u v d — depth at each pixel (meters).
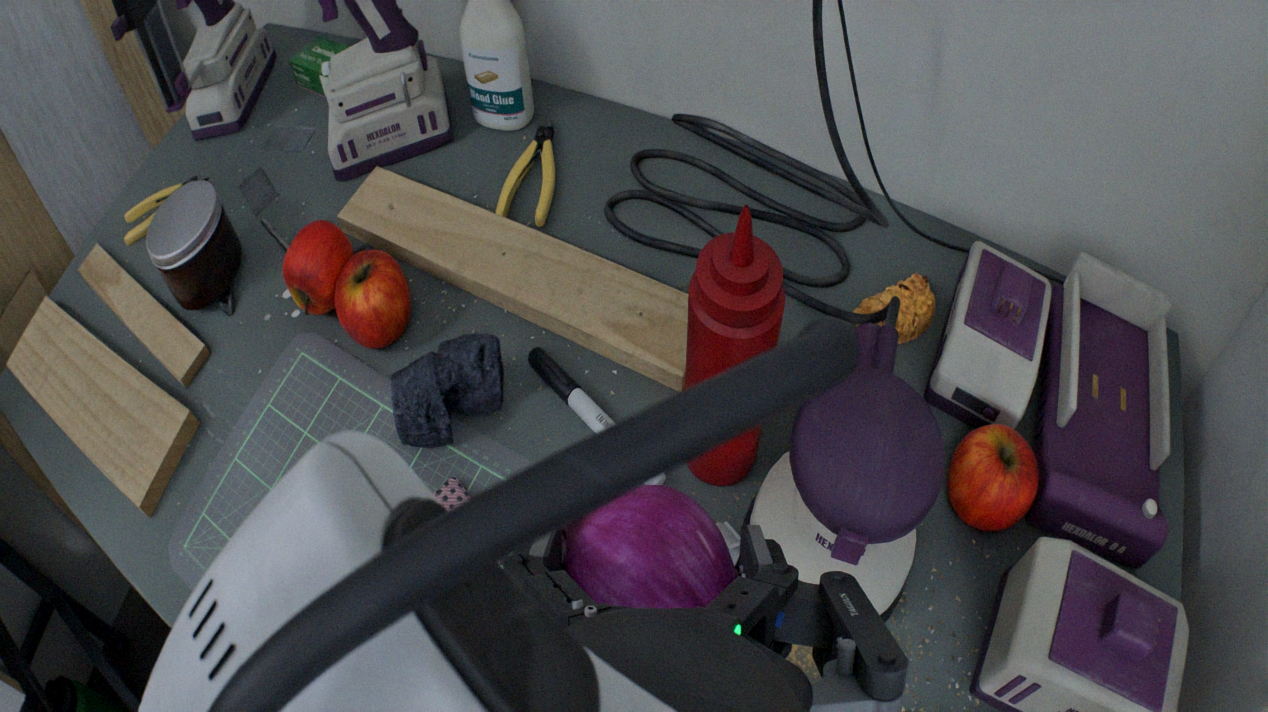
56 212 0.774
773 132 0.675
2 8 0.582
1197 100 0.437
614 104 0.722
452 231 0.609
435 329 0.581
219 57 0.664
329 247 0.547
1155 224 0.533
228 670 0.067
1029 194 0.587
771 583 0.218
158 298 0.602
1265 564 0.406
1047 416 0.508
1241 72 0.397
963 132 0.579
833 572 0.222
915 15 0.526
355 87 0.612
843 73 0.596
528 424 0.538
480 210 0.622
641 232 0.633
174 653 0.071
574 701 0.076
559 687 0.077
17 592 0.869
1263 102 0.399
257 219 0.651
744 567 0.257
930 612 0.465
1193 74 0.426
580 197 0.655
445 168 0.677
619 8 0.645
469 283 0.589
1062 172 0.554
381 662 0.064
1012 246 0.634
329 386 0.549
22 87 0.658
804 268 0.615
